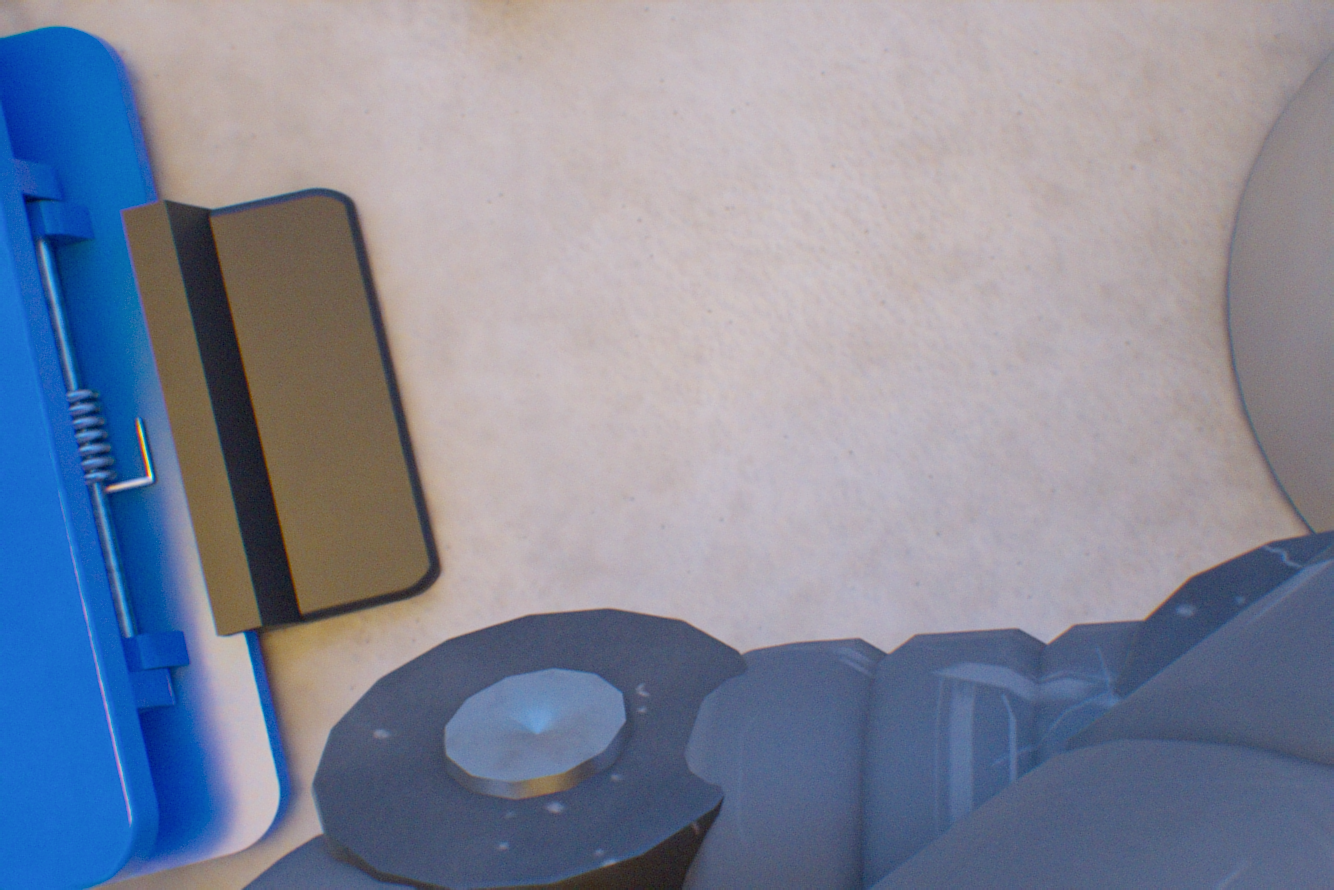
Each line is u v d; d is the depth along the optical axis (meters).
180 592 0.278
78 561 0.253
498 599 0.288
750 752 0.083
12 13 0.293
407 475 0.286
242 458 0.280
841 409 0.293
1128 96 0.299
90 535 0.256
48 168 0.277
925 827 0.080
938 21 0.299
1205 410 0.295
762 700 0.085
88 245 0.282
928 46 0.299
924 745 0.082
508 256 0.293
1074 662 0.084
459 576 0.288
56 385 0.258
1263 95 0.300
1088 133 0.298
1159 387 0.295
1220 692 0.052
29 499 0.255
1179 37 0.301
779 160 0.296
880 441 0.293
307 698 0.285
